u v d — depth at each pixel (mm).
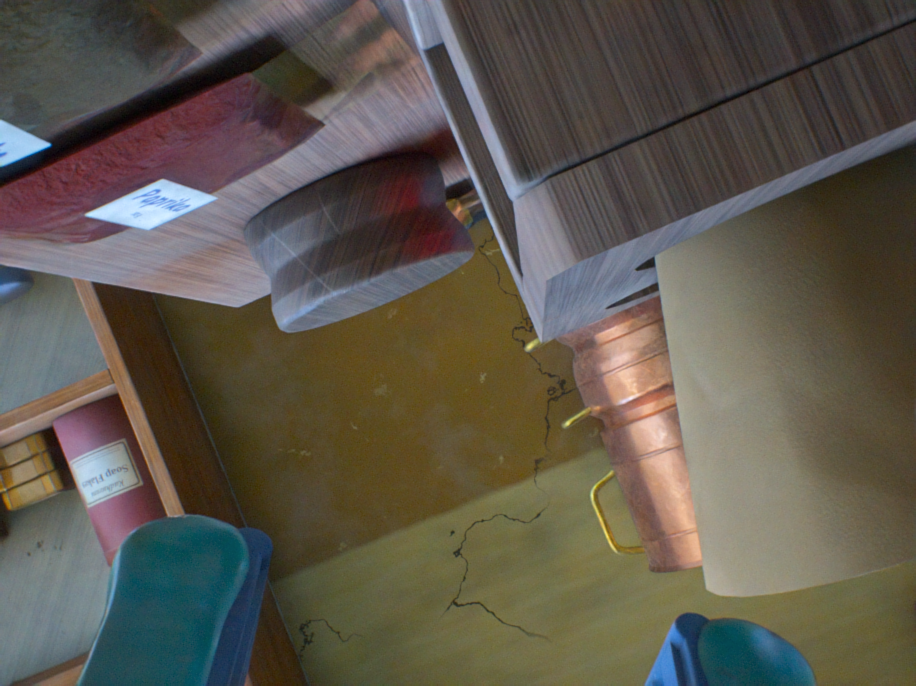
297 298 531
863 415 190
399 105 464
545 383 1576
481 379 1585
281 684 1501
